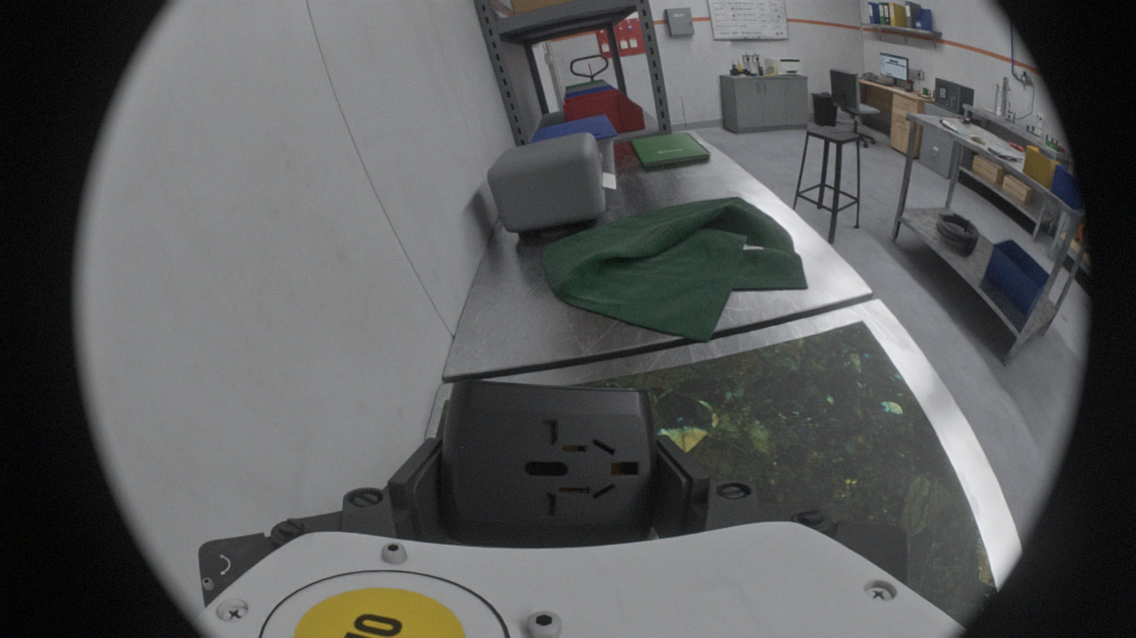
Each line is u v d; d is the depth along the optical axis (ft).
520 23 2.457
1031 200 4.218
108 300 0.170
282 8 0.483
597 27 4.664
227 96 0.396
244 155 0.473
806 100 11.455
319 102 0.708
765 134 12.211
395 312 1.018
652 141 2.747
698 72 12.326
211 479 0.303
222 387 0.388
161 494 0.191
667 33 11.345
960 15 4.168
